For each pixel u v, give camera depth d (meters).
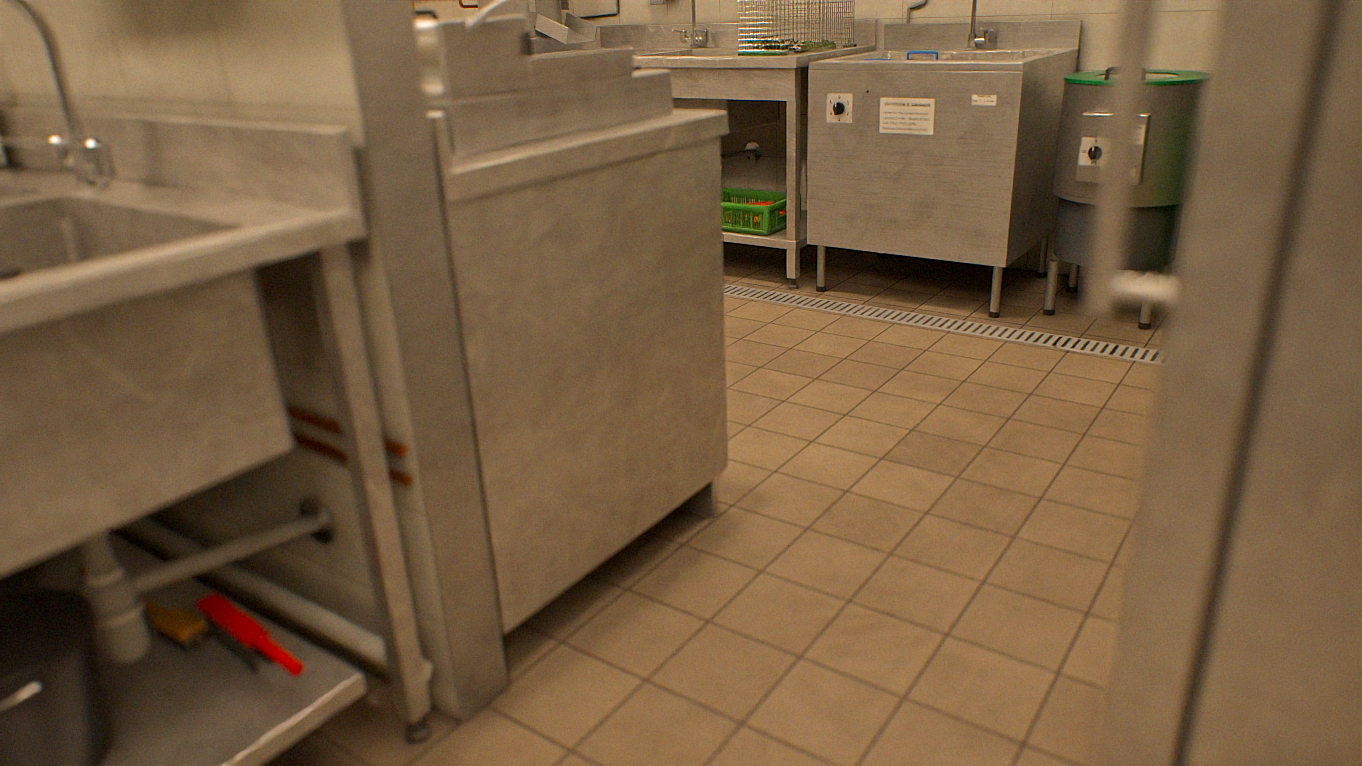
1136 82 0.618
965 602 1.840
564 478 1.699
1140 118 0.629
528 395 1.579
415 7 5.490
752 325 3.433
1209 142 0.578
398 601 1.448
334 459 1.544
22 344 0.990
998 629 1.759
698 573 1.971
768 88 3.583
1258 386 0.622
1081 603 1.822
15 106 1.790
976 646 1.716
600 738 1.541
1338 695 0.640
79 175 1.488
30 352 0.997
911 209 3.407
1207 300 0.608
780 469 2.386
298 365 1.510
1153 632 0.705
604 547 1.840
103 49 1.532
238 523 1.837
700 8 4.420
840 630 1.776
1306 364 0.585
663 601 1.884
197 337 1.143
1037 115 3.255
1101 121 3.005
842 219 3.579
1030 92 3.140
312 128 1.220
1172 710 0.717
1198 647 0.700
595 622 1.830
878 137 3.388
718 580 1.944
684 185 1.834
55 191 1.488
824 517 2.159
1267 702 0.670
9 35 1.707
